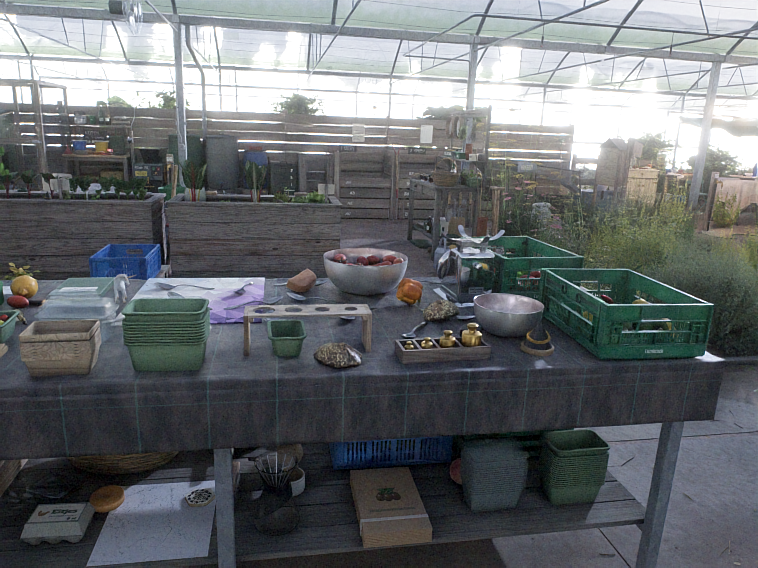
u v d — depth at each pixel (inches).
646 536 65.55
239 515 64.17
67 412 48.18
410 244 277.61
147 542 59.33
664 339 58.30
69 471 70.93
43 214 175.76
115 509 64.21
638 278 69.77
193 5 278.94
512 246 90.88
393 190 349.46
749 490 89.05
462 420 55.07
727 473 93.52
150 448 50.28
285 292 77.77
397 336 62.60
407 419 53.99
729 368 137.64
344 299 75.60
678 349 58.38
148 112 350.54
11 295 71.76
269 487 60.32
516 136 394.77
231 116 359.47
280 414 51.62
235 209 185.48
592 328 59.07
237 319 65.61
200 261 187.74
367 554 72.63
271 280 83.47
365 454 73.55
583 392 56.66
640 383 57.61
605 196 402.00
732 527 80.11
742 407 117.53
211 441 51.12
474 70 315.07
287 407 51.56
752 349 146.04
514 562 72.18
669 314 57.23
